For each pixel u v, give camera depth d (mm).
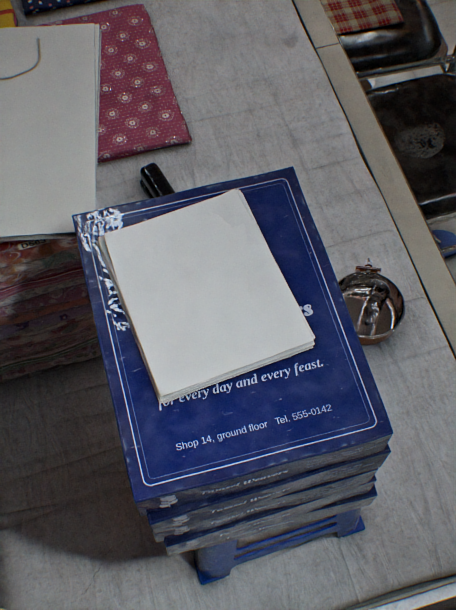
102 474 1454
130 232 984
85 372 1546
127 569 1380
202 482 855
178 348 914
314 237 997
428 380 1539
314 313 948
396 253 1667
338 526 1337
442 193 1825
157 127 1796
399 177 1781
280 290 950
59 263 1233
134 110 1819
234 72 1898
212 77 1890
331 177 1758
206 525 1008
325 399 899
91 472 1456
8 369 1479
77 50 1246
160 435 879
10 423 1499
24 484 1446
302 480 939
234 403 896
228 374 905
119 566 1383
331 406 895
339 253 1668
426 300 1623
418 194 1821
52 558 1387
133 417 889
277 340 919
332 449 872
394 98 1951
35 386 1534
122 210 1015
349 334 936
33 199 1118
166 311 935
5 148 1157
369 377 911
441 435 1490
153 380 901
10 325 1363
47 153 1155
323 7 2022
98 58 1245
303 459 870
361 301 1614
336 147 1794
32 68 1226
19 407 1514
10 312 1314
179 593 1363
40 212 1108
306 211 1014
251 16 1982
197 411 892
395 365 1555
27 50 1246
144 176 1680
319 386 906
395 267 1652
